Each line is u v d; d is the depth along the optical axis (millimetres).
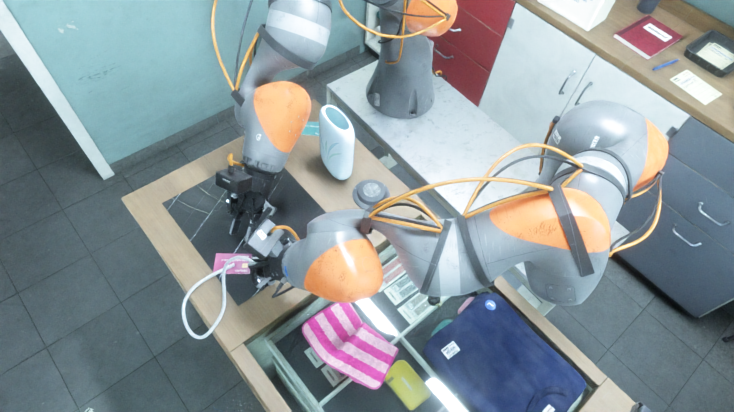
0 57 2715
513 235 741
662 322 2157
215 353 1916
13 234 2127
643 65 1718
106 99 2049
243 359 1016
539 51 1967
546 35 1903
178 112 2355
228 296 1090
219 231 1178
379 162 1345
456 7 1291
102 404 1781
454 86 2476
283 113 1005
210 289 1096
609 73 1783
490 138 1560
